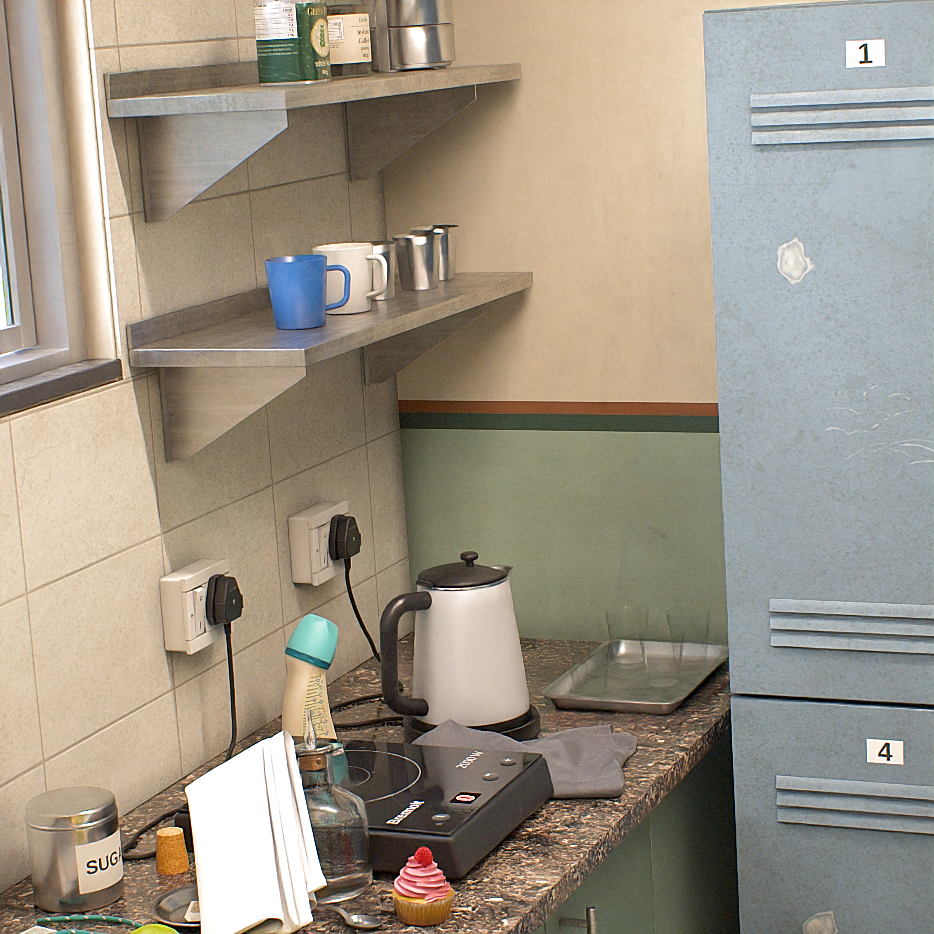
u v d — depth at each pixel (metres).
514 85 3.388
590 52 3.334
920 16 2.695
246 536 3.126
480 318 3.482
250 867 2.396
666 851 3.030
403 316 3.001
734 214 2.828
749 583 2.915
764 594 2.910
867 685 2.881
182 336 2.925
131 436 2.853
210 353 2.796
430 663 3.030
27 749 2.658
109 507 2.809
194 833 2.478
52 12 2.754
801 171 2.786
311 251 3.286
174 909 2.537
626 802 2.792
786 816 2.953
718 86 2.804
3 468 2.604
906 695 2.864
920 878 2.904
